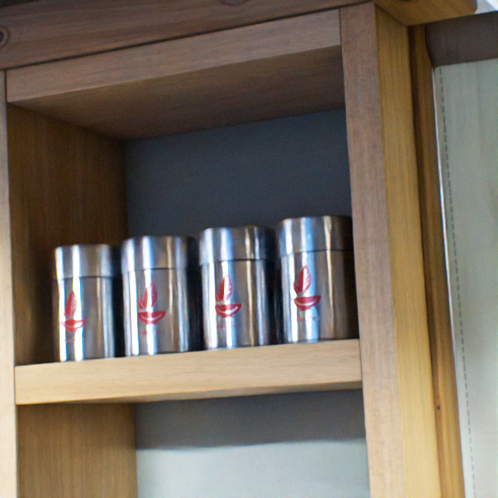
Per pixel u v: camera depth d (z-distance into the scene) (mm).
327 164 1309
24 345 1207
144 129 1354
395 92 1105
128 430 1355
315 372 1068
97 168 1353
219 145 1361
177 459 1344
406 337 1066
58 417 1244
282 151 1331
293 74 1174
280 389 1177
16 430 1182
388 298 1048
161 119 1315
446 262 1161
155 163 1390
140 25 1162
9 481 1176
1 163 1215
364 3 1083
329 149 1310
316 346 1070
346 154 1302
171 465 1346
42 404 1223
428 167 1142
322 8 1095
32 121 1256
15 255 1209
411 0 1067
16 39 1215
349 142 1075
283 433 1299
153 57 1161
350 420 1272
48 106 1244
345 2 1085
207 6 1136
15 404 1185
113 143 1387
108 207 1364
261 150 1341
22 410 1194
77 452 1267
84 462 1276
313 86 1218
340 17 1090
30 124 1253
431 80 1177
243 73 1162
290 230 1098
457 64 1172
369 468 1040
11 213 1209
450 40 1163
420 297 1109
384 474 1034
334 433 1277
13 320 1195
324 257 1087
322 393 1287
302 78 1189
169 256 1152
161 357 1128
